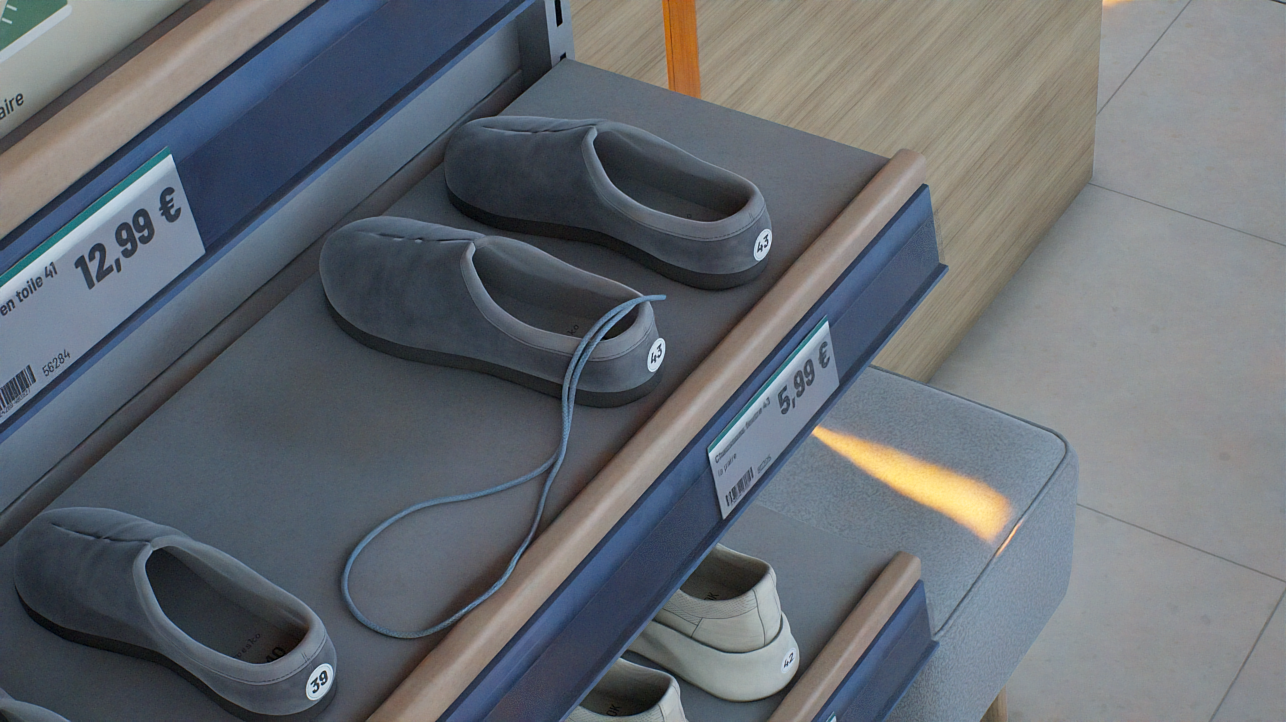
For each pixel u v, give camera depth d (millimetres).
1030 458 2161
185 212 1032
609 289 1447
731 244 1492
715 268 1503
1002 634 2144
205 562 1294
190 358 1527
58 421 1431
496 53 1730
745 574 1773
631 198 1584
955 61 2643
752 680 1750
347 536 1359
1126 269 3036
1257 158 3212
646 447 1382
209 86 1035
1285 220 3096
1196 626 2530
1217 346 2901
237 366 1490
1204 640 2513
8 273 951
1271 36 3458
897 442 2185
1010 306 2993
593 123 1543
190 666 1250
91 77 1027
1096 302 2987
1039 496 2142
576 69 1739
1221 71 3391
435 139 1700
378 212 1663
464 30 1176
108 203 991
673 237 1499
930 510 2115
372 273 1476
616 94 1708
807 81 2326
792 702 1739
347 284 1487
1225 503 2679
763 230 1506
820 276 1506
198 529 1372
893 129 2550
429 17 1150
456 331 1447
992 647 2130
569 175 1537
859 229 1540
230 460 1419
